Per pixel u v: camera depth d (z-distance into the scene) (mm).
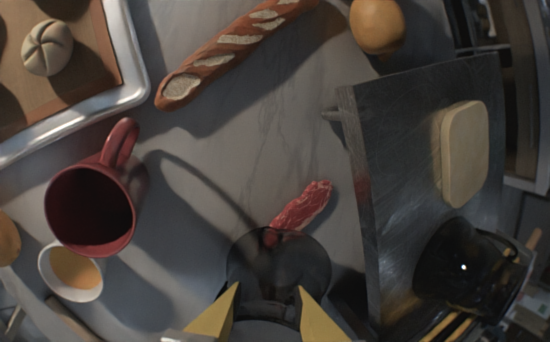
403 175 223
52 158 223
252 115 288
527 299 4289
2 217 184
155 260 284
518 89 875
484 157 261
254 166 301
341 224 363
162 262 287
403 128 212
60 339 254
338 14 295
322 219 349
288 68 290
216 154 283
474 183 261
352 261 389
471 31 1050
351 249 382
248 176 301
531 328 3862
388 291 259
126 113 243
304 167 323
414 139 220
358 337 304
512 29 763
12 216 212
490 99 265
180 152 270
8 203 208
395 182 221
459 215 282
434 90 218
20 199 214
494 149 291
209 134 276
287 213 317
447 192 245
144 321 294
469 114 230
